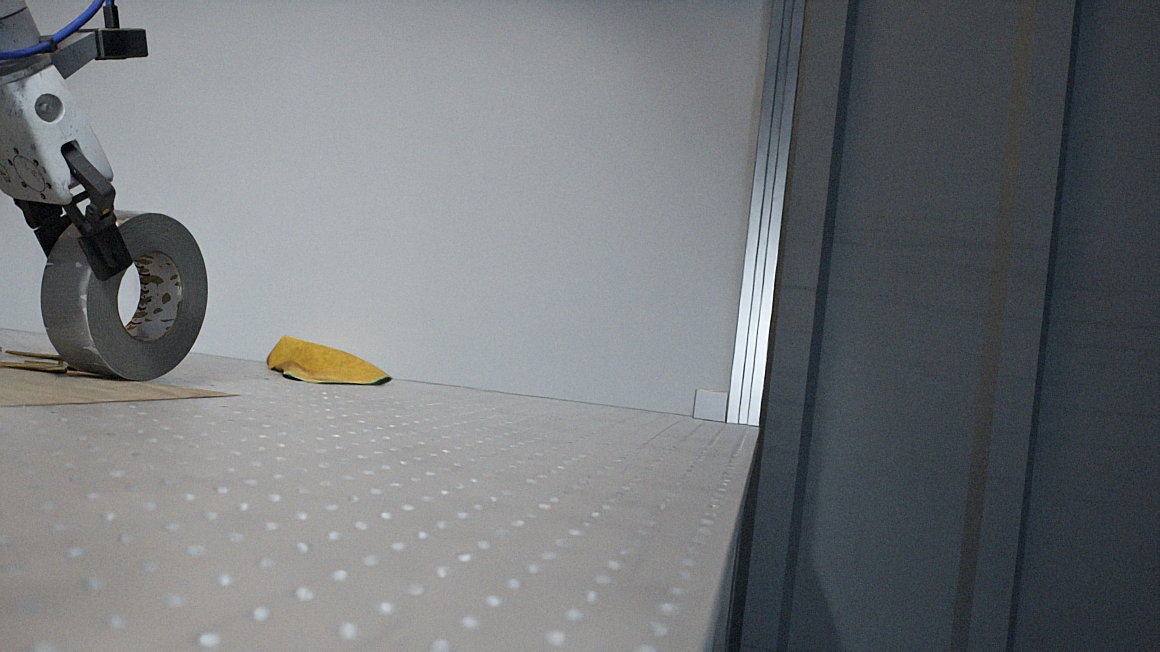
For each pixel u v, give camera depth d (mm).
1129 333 1392
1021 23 1423
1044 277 1387
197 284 931
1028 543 1405
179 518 368
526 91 1310
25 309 1436
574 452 723
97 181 762
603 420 1040
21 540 312
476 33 1325
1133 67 1402
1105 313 1398
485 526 419
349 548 352
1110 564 1386
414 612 285
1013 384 1389
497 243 1310
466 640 265
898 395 1441
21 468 427
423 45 1338
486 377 1306
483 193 1316
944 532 1424
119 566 296
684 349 1261
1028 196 1394
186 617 257
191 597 274
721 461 775
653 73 1280
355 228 1347
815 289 1439
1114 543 1386
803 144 1448
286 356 1242
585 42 1298
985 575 1387
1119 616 1382
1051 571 1399
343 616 273
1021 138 1400
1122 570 1383
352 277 1345
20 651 220
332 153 1357
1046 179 1390
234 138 1384
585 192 1291
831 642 1446
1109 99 1406
